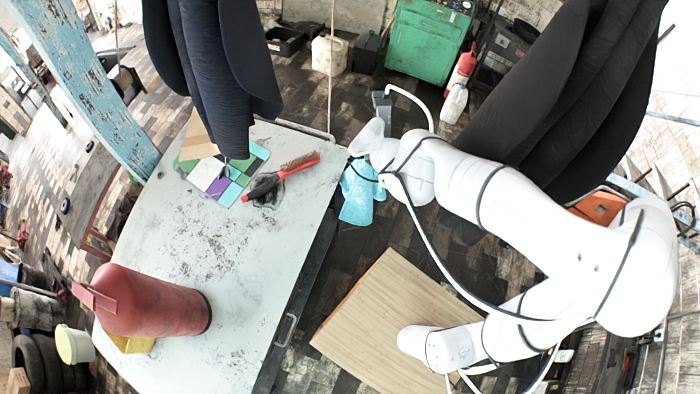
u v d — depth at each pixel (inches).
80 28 9.49
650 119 35.14
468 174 9.68
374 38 85.94
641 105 5.54
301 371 52.99
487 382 52.69
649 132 36.57
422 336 19.94
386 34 93.12
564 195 13.49
